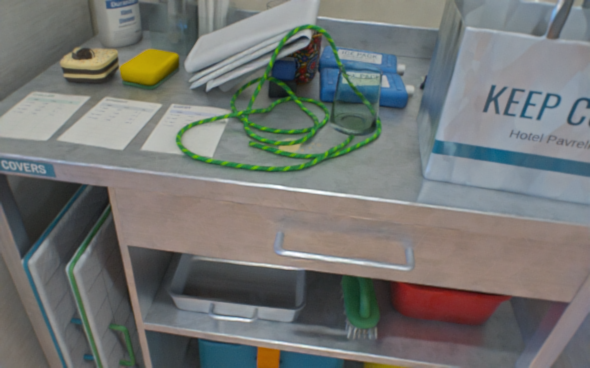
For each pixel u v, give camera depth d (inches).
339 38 38.49
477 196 22.81
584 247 23.13
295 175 23.36
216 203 24.46
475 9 25.00
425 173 23.59
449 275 25.38
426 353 31.60
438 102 22.77
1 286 32.66
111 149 24.33
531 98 20.32
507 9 24.68
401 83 30.90
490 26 25.34
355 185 22.96
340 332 32.65
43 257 29.63
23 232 29.32
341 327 33.01
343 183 23.04
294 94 29.59
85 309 30.43
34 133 25.11
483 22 25.30
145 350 34.27
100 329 32.54
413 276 25.76
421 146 25.63
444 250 24.39
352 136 26.45
